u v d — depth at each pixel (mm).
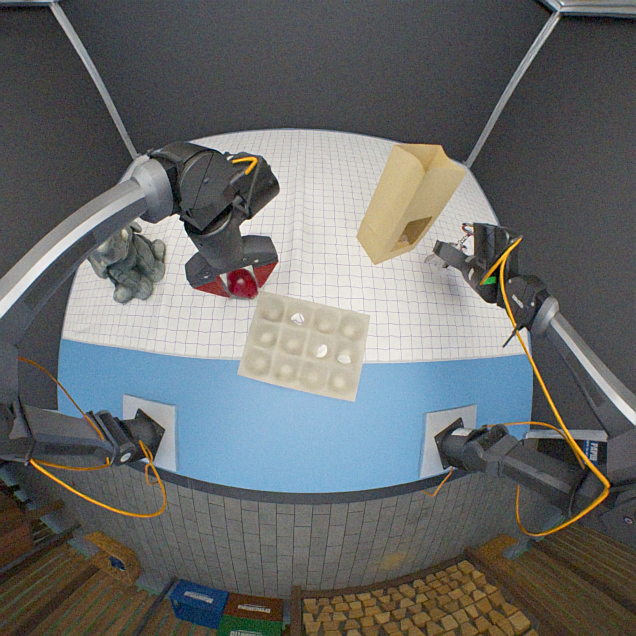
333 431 414
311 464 395
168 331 462
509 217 514
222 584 750
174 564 777
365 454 400
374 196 384
